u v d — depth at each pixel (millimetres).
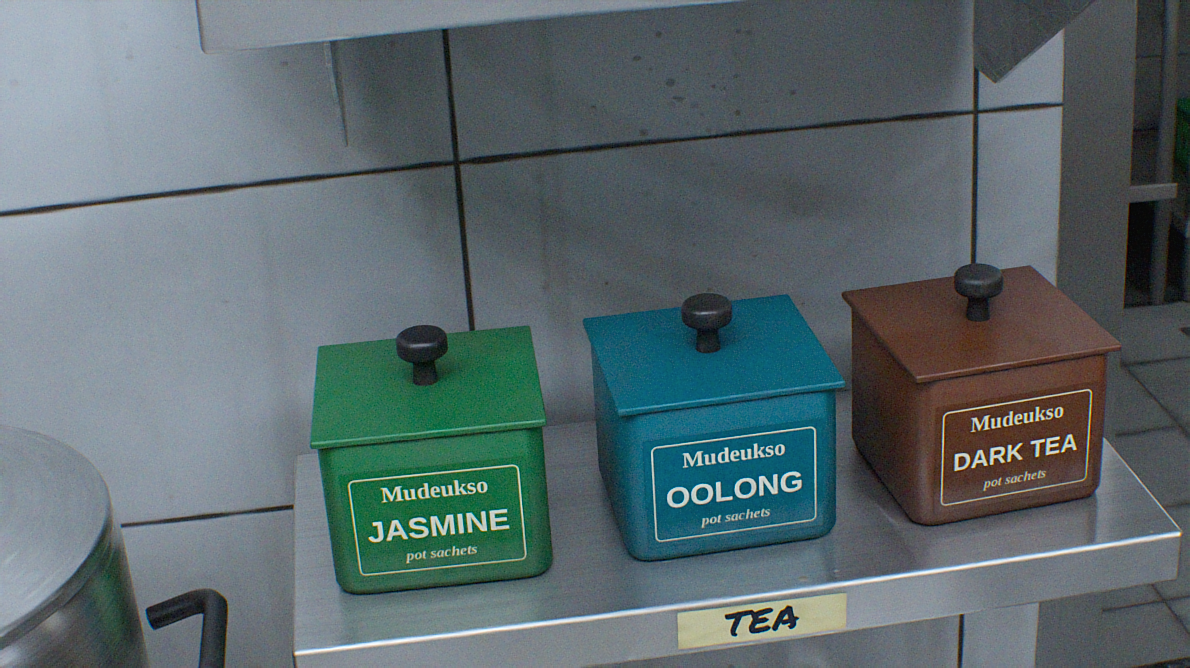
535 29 985
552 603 891
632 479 900
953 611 909
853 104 1029
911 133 1042
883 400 953
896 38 1017
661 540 912
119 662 778
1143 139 4679
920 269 1077
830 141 1036
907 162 1048
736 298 1066
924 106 1036
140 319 1016
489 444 877
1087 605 1191
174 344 1025
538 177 1019
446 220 1021
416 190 1011
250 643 1109
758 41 1006
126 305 1011
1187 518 3318
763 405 892
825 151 1038
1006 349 914
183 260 1006
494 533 896
